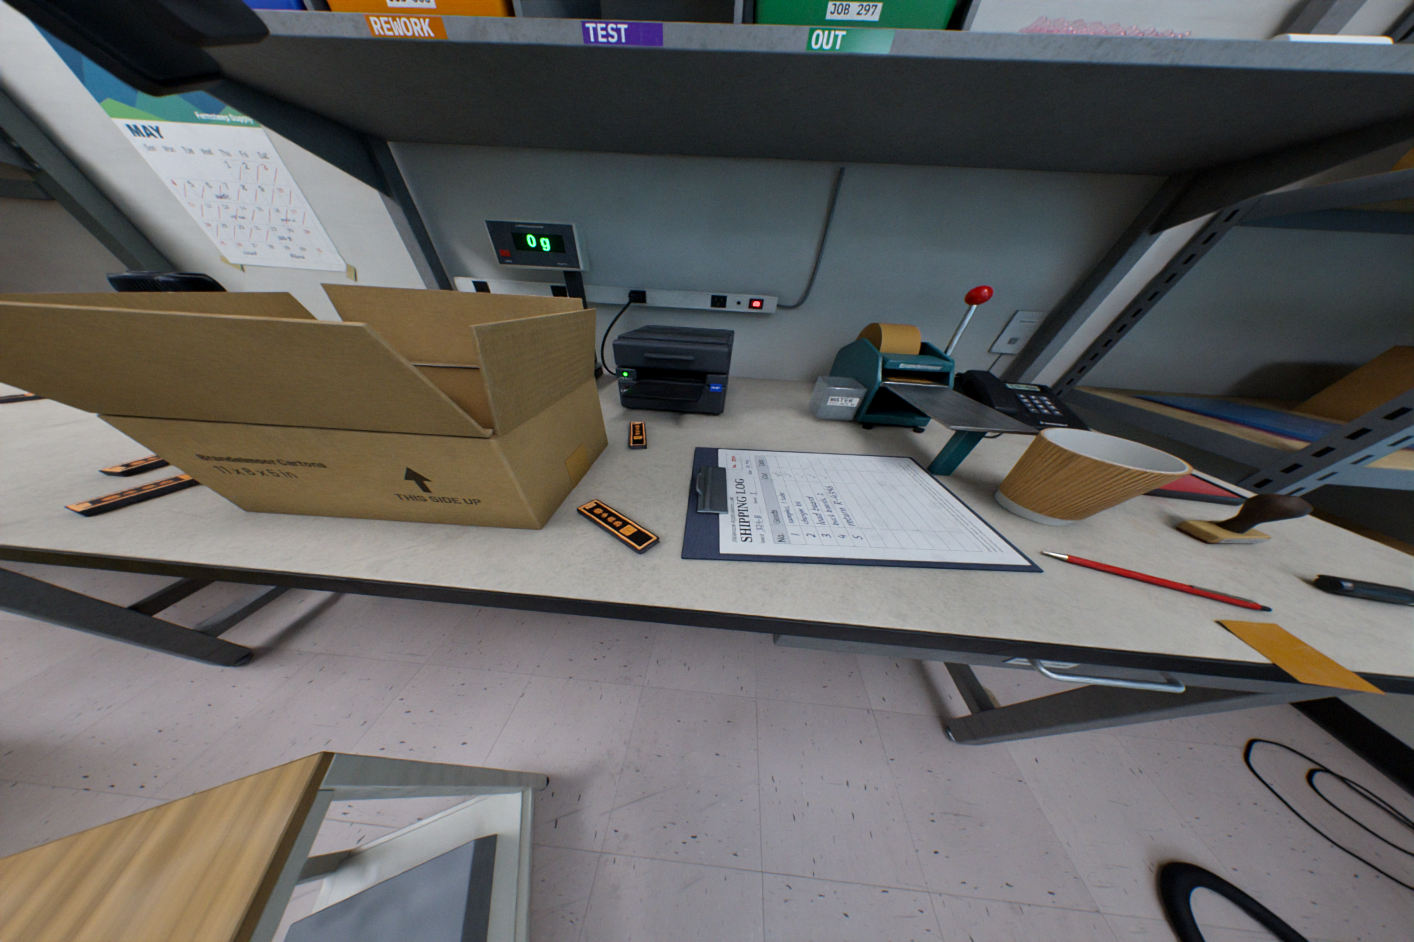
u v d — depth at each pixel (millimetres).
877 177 566
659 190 602
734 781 683
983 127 412
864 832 627
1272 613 250
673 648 927
